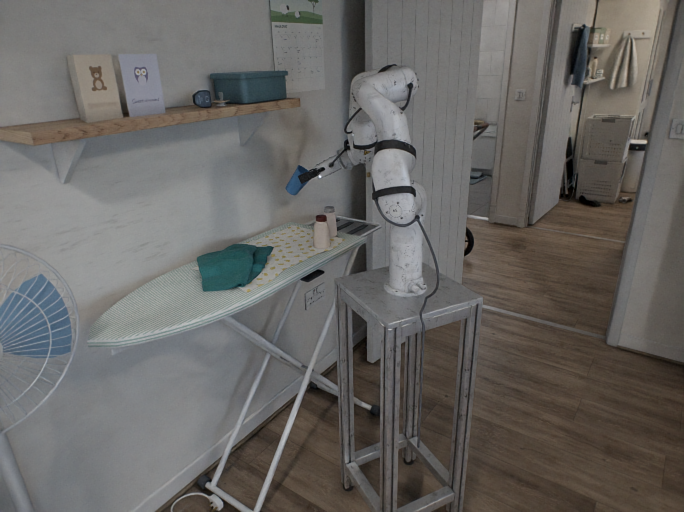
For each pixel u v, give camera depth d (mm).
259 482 1853
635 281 2479
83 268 1351
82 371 1411
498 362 2526
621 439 2005
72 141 1151
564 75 4280
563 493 1769
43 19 1149
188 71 1496
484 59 6527
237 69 1649
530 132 4127
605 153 4937
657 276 2413
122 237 1428
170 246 1573
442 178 2583
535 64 3948
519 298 3173
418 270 1370
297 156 1993
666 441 1988
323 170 1729
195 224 1637
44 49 1163
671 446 1962
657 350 2511
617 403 2209
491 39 6395
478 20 2461
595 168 5026
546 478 1833
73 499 1471
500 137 4286
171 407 1714
